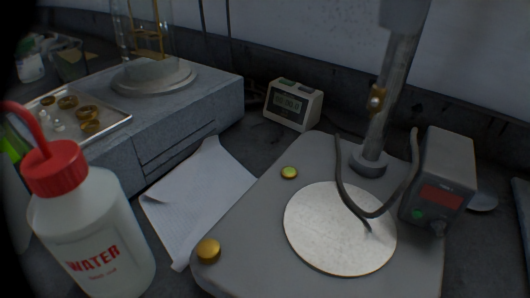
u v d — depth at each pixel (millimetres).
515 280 296
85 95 349
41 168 151
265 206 296
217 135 444
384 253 260
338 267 243
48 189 152
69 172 160
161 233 303
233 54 639
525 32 390
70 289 233
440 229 262
